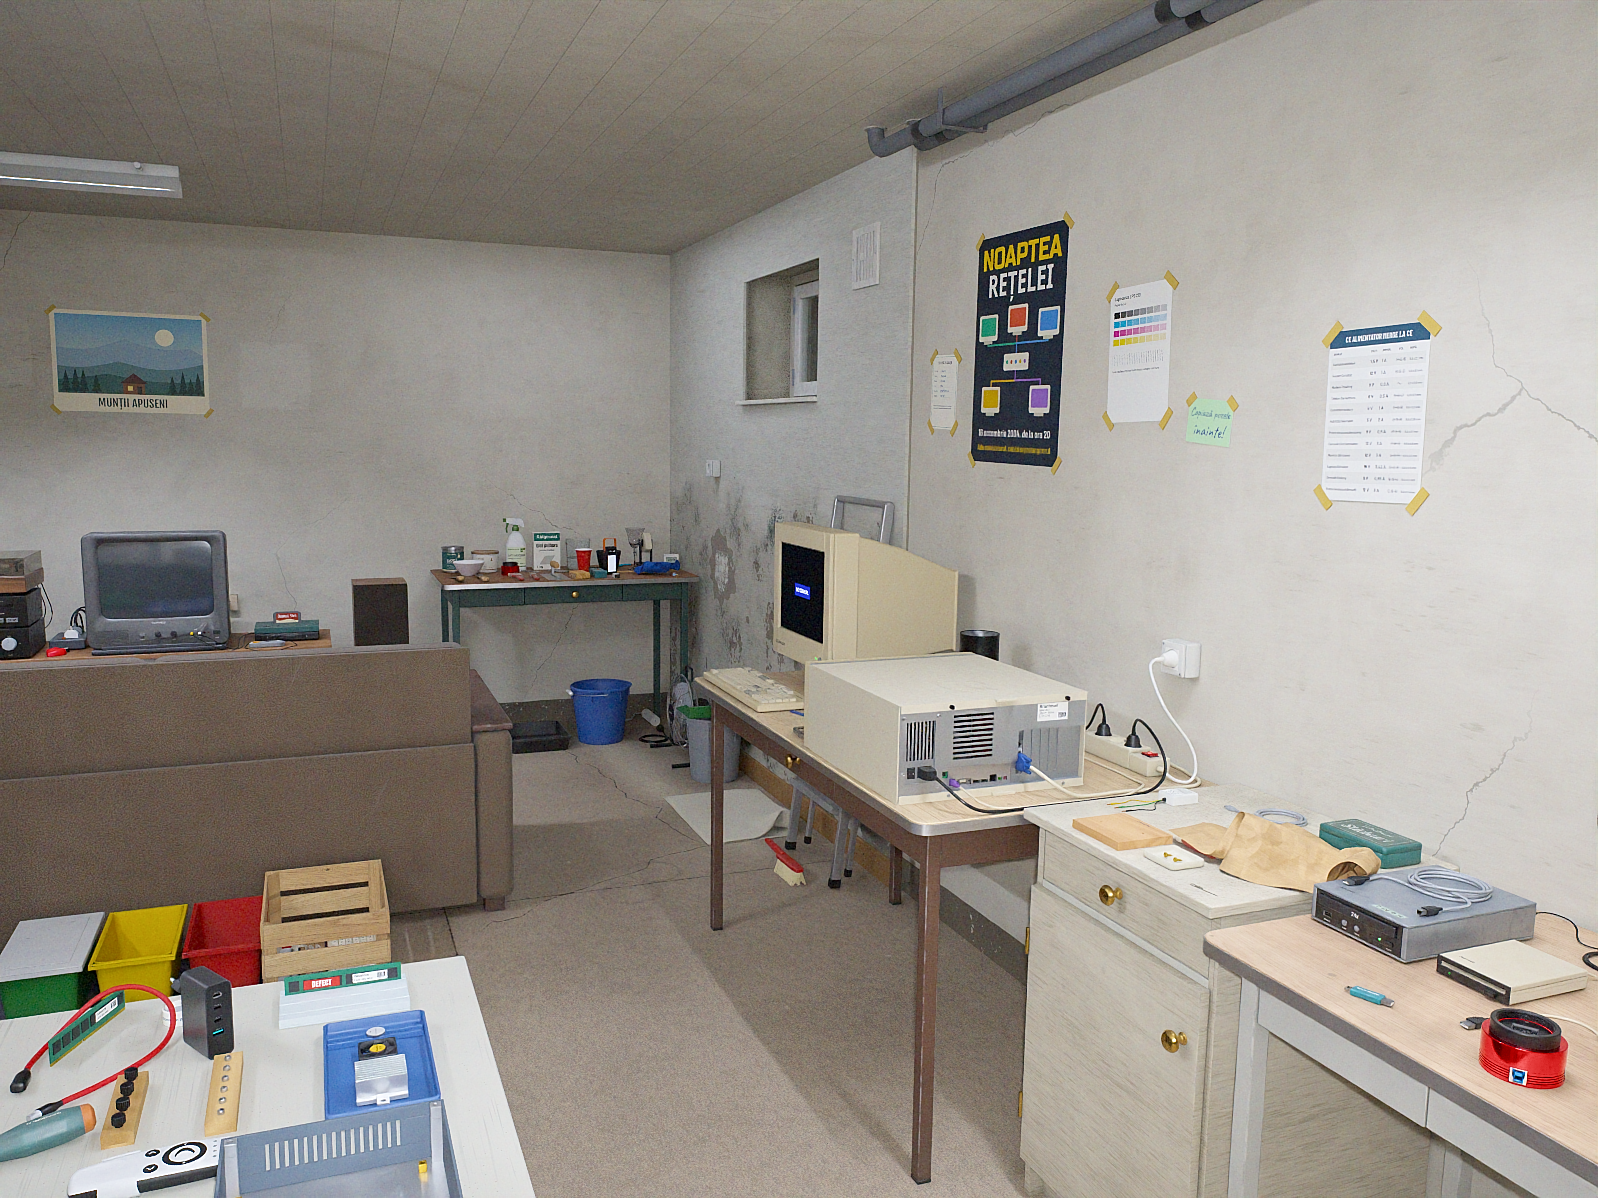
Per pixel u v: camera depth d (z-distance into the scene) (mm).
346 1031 1374
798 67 2882
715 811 3469
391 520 5638
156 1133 1178
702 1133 2499
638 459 6029
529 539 5883
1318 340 2188
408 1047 1343
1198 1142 1838
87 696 3152
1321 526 2197
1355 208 2101
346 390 5494
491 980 3181
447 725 3501
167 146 3785
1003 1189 2326
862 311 3924
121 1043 1349
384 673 3418
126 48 2807
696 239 5458
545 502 5888
